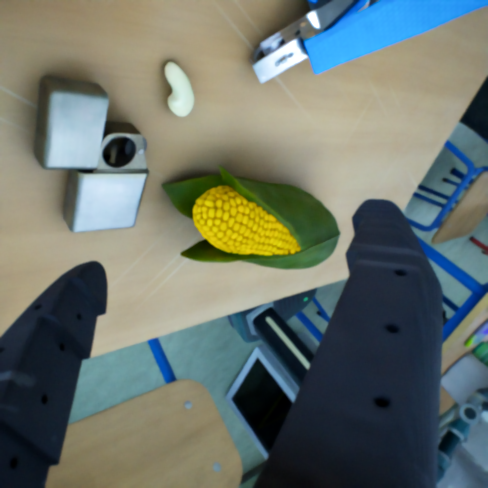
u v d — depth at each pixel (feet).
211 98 0.792
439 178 8.039
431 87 1.199
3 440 0.206
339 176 1.217
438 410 0.170
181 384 2.046
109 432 1.787
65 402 0.249
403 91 1.133
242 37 0.748
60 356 0.256
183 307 1.182
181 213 0.885
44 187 0.712
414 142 1.343
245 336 5.631
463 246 12.054
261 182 0.941
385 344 0.164
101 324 1.025
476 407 4.891
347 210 1.373
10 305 0.829
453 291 15.066
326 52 0.722
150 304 1.086
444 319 13.749
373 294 0.186
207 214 0.810
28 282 0.819
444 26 1.057
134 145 0.708
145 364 6.185
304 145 1.037
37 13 0.551
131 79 0.680
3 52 0.557
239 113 0.854
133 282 0.995
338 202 1.307
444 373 6.299
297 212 0.916
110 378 5.886
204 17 0.685
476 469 17.521
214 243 0.853
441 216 5.029
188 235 1.001
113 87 0.672
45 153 0.620
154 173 0.827
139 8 0.619
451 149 4.841
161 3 0.633
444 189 8.531
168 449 1.841
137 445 1.801
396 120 1.203
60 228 0.782
